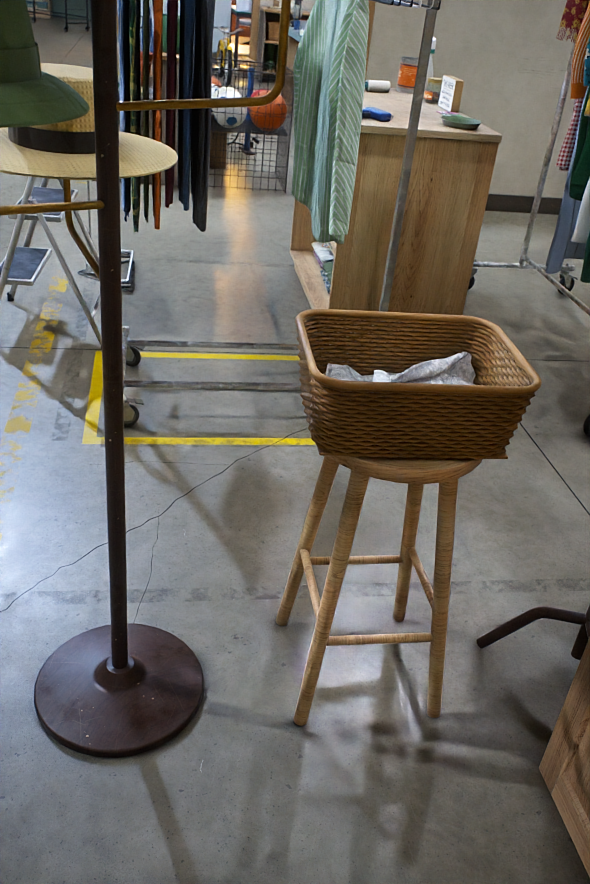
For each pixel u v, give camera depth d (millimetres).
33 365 2835
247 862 1354
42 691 1594
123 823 1393
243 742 1559
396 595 1846
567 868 1398
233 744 1553
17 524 2067
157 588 1910
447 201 2901
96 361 2908
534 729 1653
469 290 3956
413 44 4770
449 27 4749
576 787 1352
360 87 2065
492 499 2375
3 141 1240
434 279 3053
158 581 1932
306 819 1432
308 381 1292
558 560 2151
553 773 1417
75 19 14924
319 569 2026
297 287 3764
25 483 2224
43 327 3116
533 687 1752
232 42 13934
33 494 2184
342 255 2950
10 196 4607
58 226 4215
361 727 1617
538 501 2389
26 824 1375
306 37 2425
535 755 1598
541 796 1518
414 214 2908
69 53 10499
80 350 2973
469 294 3906
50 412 2567
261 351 3115
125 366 2634
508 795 1513
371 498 2320
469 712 1676
